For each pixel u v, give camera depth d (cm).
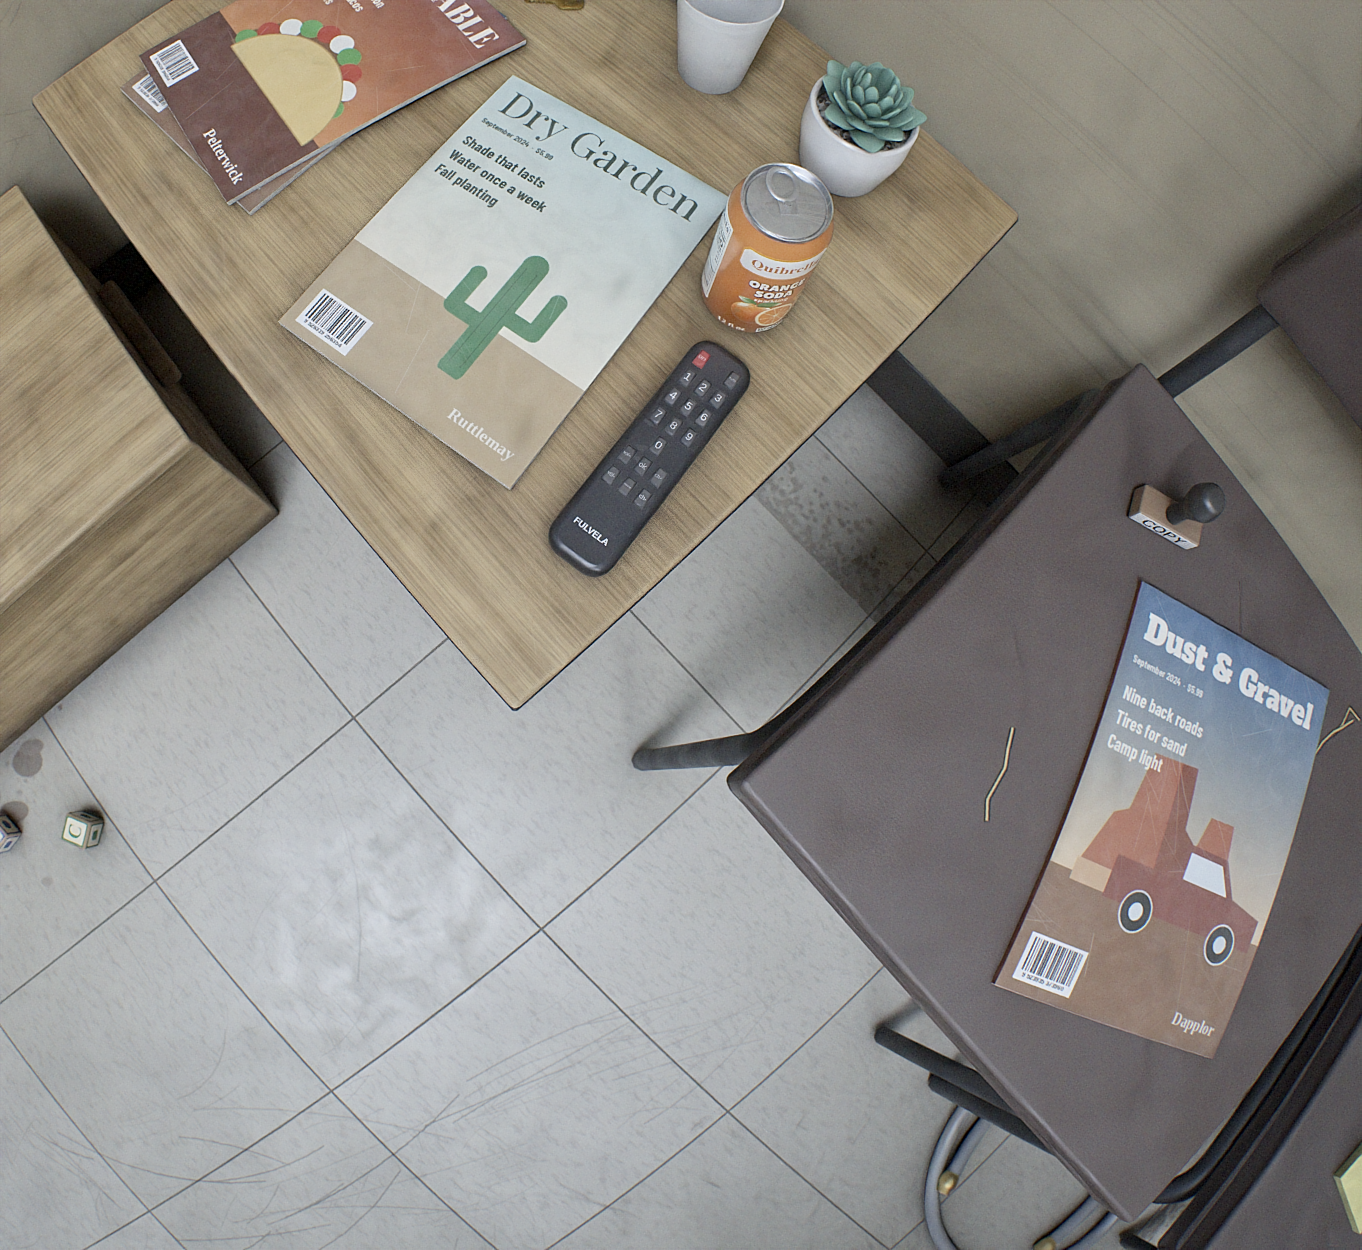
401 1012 78.3
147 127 64.0
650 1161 72.2
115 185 62.2
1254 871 40.1
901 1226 67.6
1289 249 44.5
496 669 50.4
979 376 83.0
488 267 58.7
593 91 64.5
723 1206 69.9
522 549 52.8
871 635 51.7
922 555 94.4
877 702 45.5
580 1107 74.6
